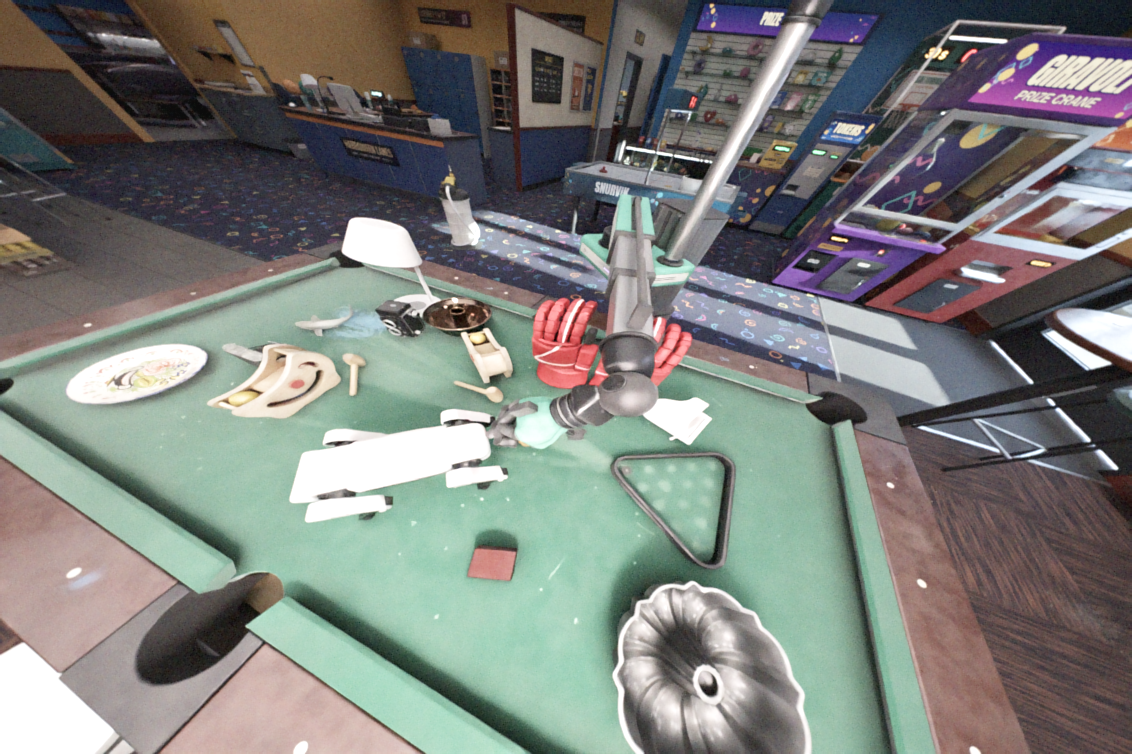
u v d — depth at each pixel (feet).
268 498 1.738
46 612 1.232
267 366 2.017
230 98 13.985
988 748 1.219
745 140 1.794
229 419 2.080
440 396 2.415
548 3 14.176
